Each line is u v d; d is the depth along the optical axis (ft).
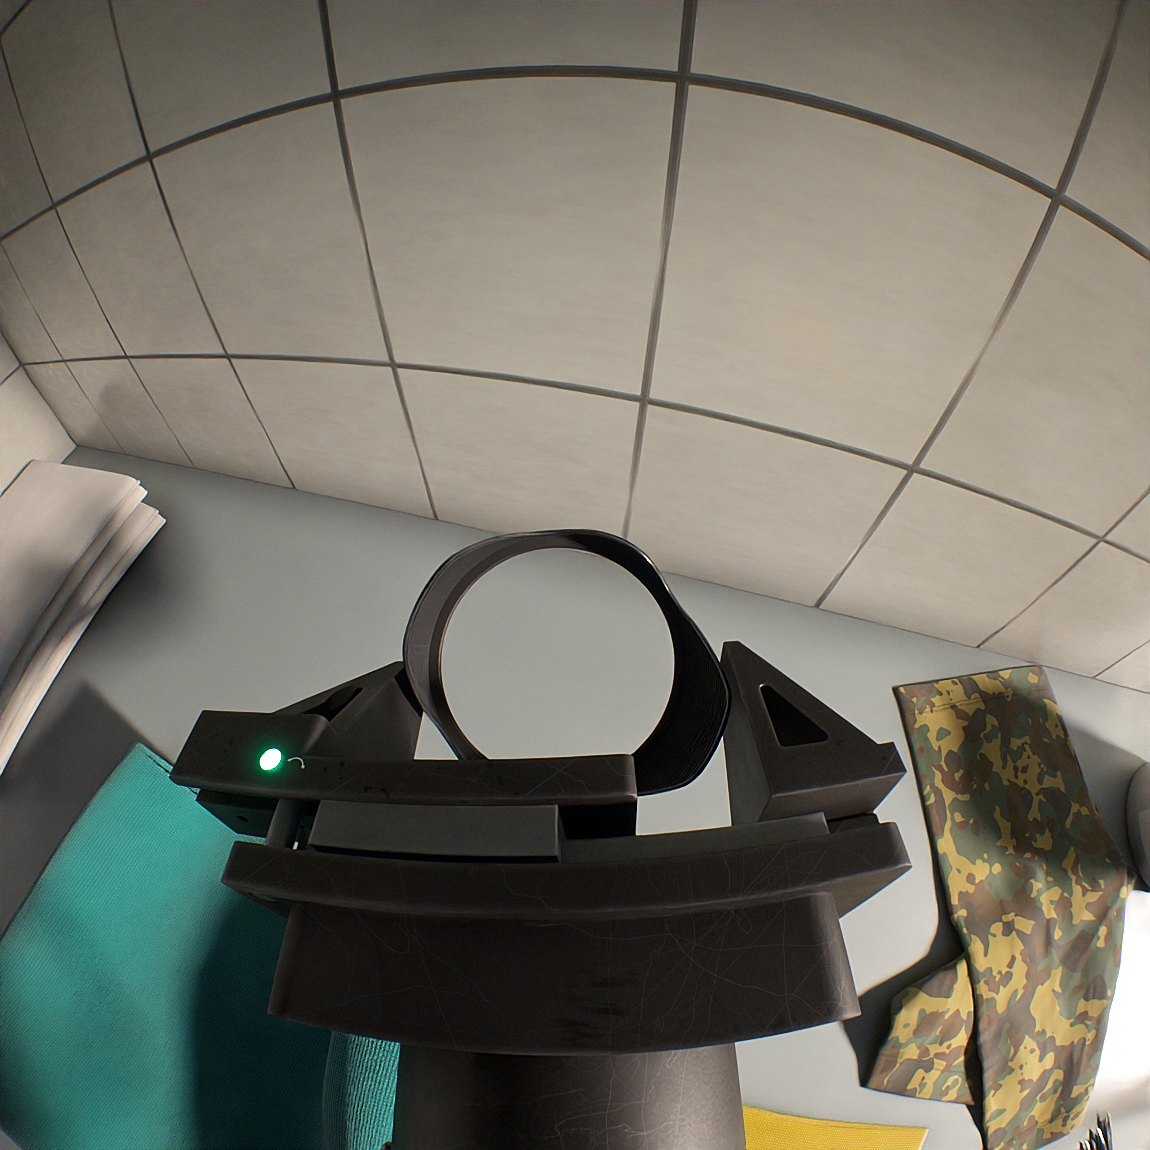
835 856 0.184
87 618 0.998
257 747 0.250
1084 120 0.238
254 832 0.280
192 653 0.994
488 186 0.562
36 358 1.087
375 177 0.570
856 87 0.344
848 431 0.725
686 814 0.843
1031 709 0.929
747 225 0.526
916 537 0.847
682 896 0.181
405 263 0.687
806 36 0.315
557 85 0.433
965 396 0.598
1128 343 0.408
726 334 0.663
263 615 1.064
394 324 0.791
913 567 0.910
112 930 0.542
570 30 0.372
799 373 0.675
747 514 0.943
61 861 0.528
